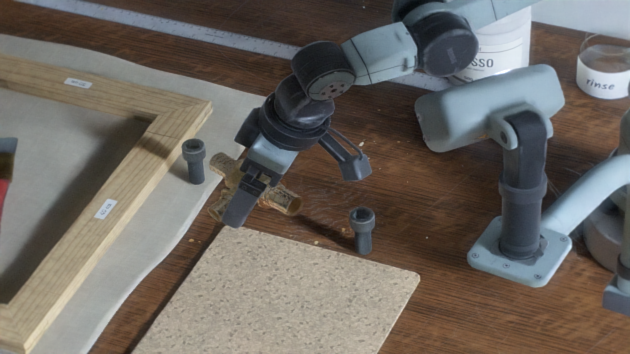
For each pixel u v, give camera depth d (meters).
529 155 1.225
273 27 2.021
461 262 1.720
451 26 1.398
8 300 1.708
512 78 1.243
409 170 1.825
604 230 1.680
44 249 1.758
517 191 1.249
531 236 1.289
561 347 1.630
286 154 1.446
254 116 1.468
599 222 1.689
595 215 1.696
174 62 1.980
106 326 1.677
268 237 1.754
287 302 1.685
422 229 1.757
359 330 1.653
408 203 1.787
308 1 2.056
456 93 1.233
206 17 2.042
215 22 2.033
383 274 1.708
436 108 1.239
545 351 1.627
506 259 1.306
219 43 2.001
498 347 1.634
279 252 1.737
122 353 1.649
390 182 1.812
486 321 1.659
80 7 2.066
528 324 1.654
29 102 1.937
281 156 1.443
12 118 1.916
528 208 1.264
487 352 1.630
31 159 1.864
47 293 1.688
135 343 1.658
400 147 1.853
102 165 1.852
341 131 1.877
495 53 1.865
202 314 1.678
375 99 1.915
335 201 1.794
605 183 1.370
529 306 1.671
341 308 1.676
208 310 1.682
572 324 1.651
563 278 1.697
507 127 1.214
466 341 1.641
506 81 1.241
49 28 2.039
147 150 1.840
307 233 1.761
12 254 1.753
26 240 1.768
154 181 1.815
